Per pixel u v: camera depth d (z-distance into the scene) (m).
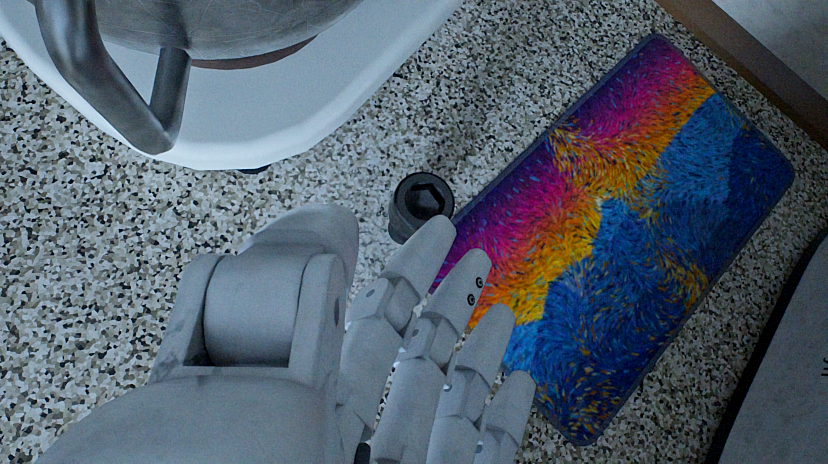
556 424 0.268
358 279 0.268
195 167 0.248
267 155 0.248
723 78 0.352
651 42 0.346
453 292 0.145
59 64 0.108
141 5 0.152
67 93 0.231
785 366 0.268
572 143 0.313
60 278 0.240
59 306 0.237
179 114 0.171
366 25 0.268
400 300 0.126
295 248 0.054
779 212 0.333
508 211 0.293
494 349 0.150
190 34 0.170
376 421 0.252
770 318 0.302
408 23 0.273
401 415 0.113
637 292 0.297
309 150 0.280
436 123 0.300
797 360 0.264
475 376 0.142
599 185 0.310
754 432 0.257
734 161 0.335
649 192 0.316
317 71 0.256
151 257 0.250
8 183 0.246
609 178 0.312
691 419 0.285
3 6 0.233
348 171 0.282
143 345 0.240
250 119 0.243
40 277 0.239
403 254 0.134
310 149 0.280
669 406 0.285
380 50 0.266
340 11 0.195
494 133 0.306
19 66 0.261
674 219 0.314
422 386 0.120
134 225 0.253
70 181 0.252
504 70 0.318
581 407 0.273
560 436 0.268
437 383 0.125
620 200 0.310
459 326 0.141
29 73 0.261
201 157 0.239
